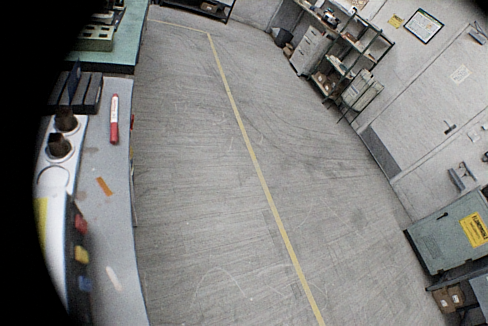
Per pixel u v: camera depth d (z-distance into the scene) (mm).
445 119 2050
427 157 2243
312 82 3268
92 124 296
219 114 1651
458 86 1884
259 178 1495
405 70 2338
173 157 1210
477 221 1528
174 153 1229
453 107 1963
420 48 2140
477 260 1723
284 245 1290
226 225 1160
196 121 1474
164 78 1541
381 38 2518
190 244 993
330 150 2275
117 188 274
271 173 1589
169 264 886
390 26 2384
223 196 1256
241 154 1533
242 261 1090
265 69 2623
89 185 250
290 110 2313
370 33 2634
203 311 849
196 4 2656
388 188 2548
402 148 2494
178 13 2386
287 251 1276
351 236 1668
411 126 2375
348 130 2887
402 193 2519
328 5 3143
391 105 2551
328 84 2919
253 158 1576
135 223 852
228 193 1287
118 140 312
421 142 2298
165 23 2058
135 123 1179
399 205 2462
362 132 2933
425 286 1839
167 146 1227
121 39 420
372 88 2412
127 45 420
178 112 1427
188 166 1236
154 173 1087
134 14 513
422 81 2196
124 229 251
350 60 2962
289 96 2510
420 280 1847
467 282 1896
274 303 1044
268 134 1844
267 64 2758
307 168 1865
